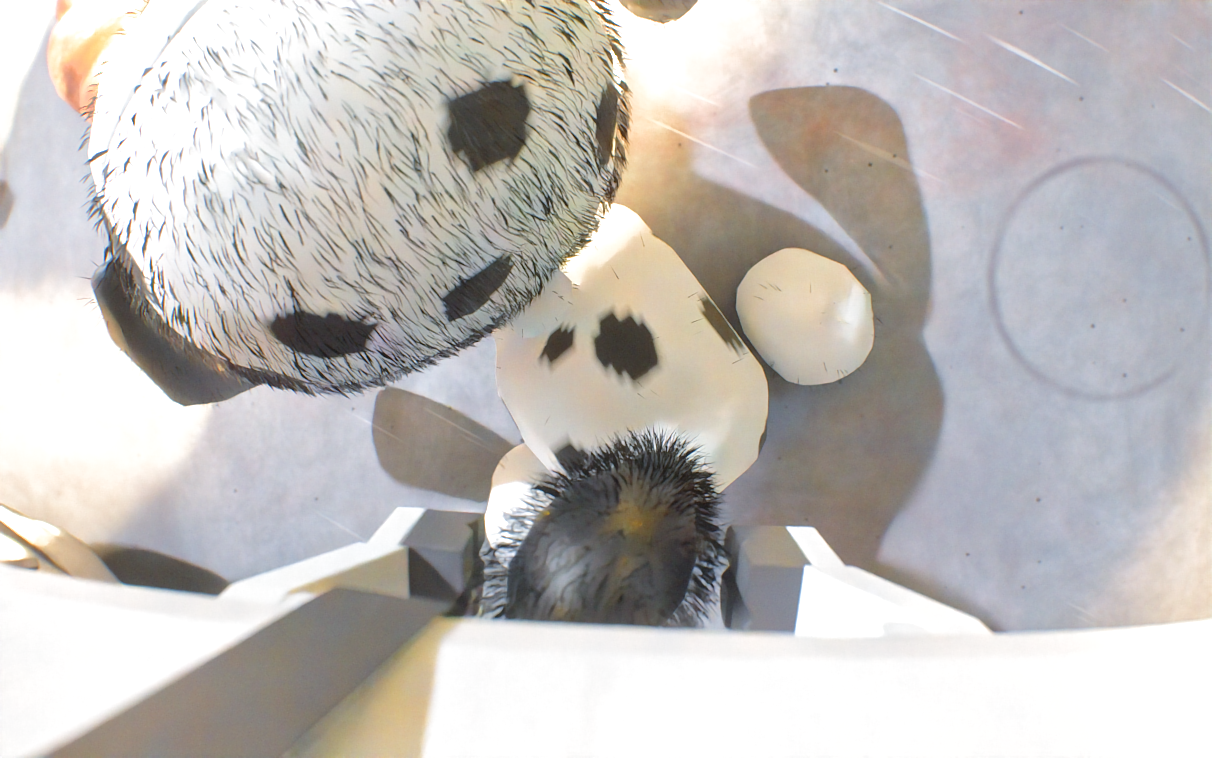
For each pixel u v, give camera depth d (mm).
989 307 218
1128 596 216
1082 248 210
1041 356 216
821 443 233
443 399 258
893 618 77
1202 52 194
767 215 229
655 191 236
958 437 224
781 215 229
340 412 266
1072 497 218
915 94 217
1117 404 212
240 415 276
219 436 279
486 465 257
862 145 221
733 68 227
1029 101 209
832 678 50
